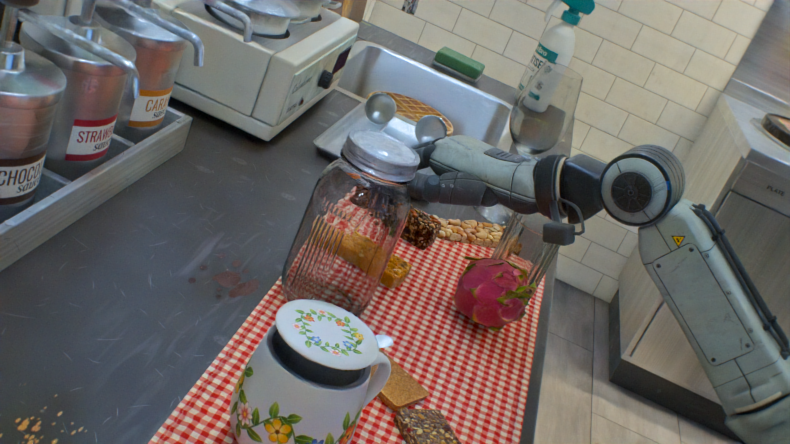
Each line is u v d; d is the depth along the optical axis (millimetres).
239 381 686
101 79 858
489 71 3342
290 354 718
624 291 3269
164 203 989
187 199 1016
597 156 3357
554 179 898
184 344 788
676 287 859
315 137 1319
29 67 772
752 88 3129
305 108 1343
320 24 1370
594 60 3241
